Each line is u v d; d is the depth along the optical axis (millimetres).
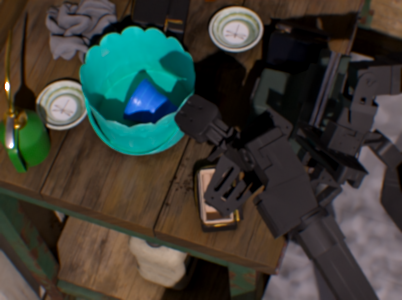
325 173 1104
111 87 1507
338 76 1346
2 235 1927
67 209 1451
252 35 1528
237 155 1022
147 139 1386
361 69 1078
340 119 1105
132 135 1367
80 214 1480
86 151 1454
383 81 1086
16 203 1691
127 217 1395
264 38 1536
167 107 1422
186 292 2025
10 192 1515
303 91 1338
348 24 1540
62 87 1497
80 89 1487
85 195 1417
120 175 1430
